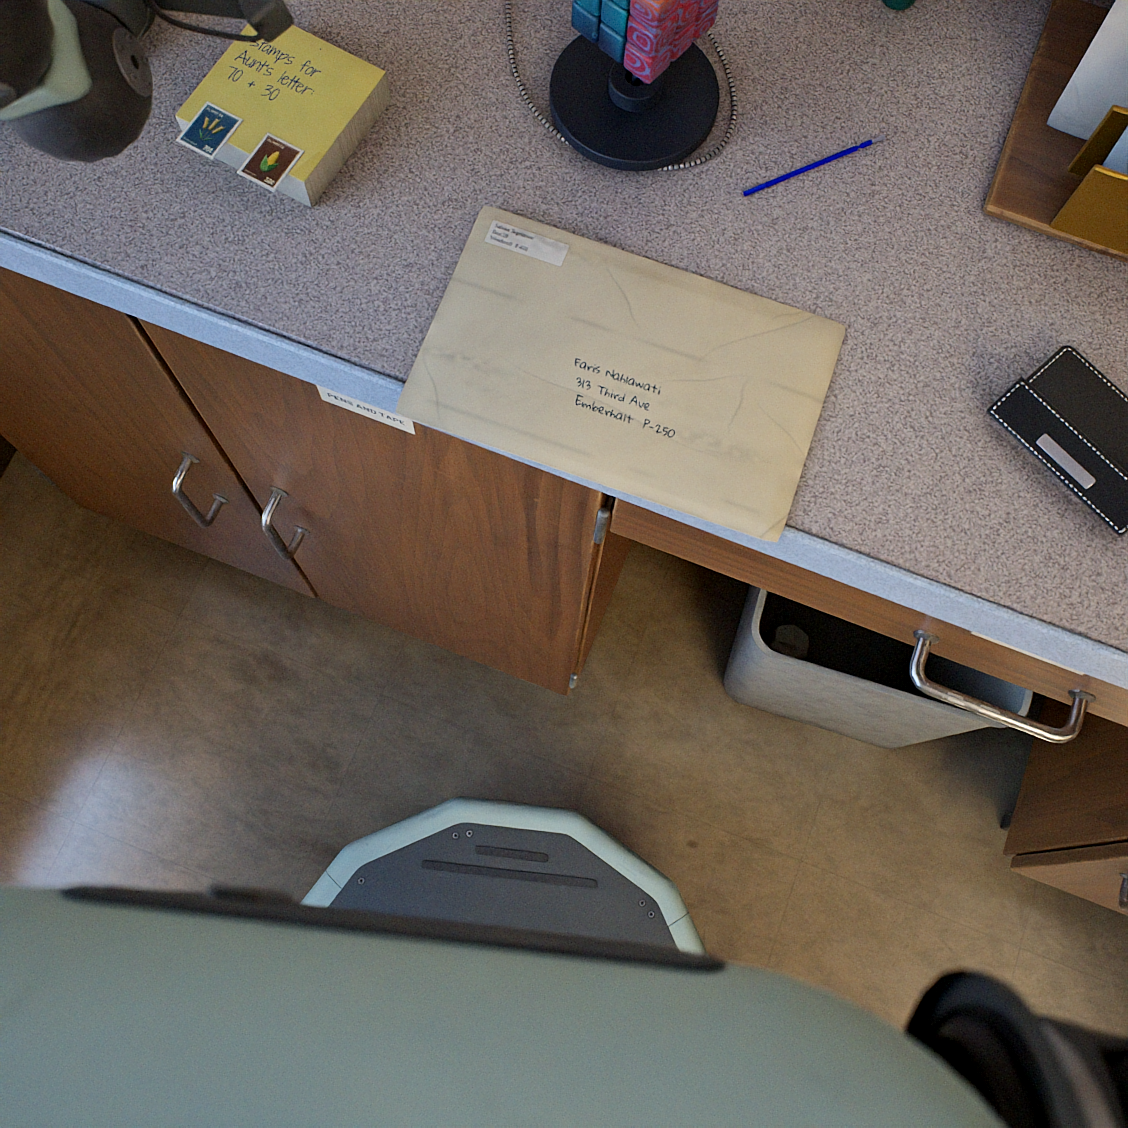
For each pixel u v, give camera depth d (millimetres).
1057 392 657
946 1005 293
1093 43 662
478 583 1102
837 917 1512
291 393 808
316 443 891
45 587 1603
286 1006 212
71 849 1505
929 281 689
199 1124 194
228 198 689
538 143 707
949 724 1305
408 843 1283
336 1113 197
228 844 1513
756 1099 205
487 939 242
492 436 646
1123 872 1205
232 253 679
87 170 691
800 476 651
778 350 668
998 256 695
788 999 232
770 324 673
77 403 1045
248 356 698
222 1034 205
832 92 725
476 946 241
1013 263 694
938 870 1534
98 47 509
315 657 1587
